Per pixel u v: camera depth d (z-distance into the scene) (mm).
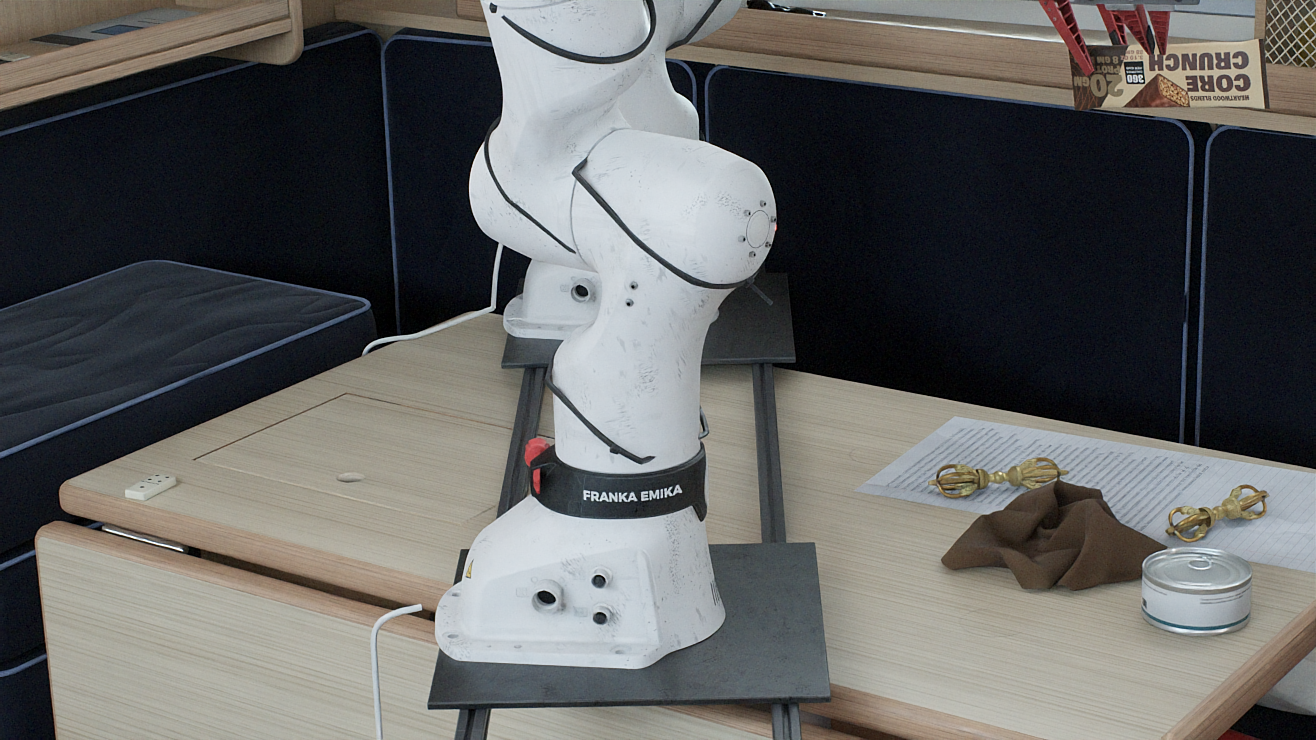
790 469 2492
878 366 3255
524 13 1872
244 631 2366
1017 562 2217
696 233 1915
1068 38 2412
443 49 3461
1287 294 2929
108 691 2496
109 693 2496
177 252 3289
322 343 2902
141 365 2766
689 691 1991
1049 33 3267
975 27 3312
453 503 2434
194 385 2752
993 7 3344
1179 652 2094
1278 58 2991
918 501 2405
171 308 2937
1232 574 2141
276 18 3208
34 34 3155
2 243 3058
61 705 2542
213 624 2387
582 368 2007
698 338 2010
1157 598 2130
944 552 2296
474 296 3543
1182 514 2311
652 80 2708
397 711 2284
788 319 2831
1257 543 2293
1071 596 2201
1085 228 3047
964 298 3159
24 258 3088
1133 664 2076
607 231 1955
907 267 3194
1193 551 2186
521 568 2047
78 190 3142
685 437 2038
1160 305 3024
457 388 2733
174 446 2595
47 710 2636
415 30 3496
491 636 2067
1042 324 3110
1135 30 2311
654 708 2118
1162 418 3064
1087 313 3075
